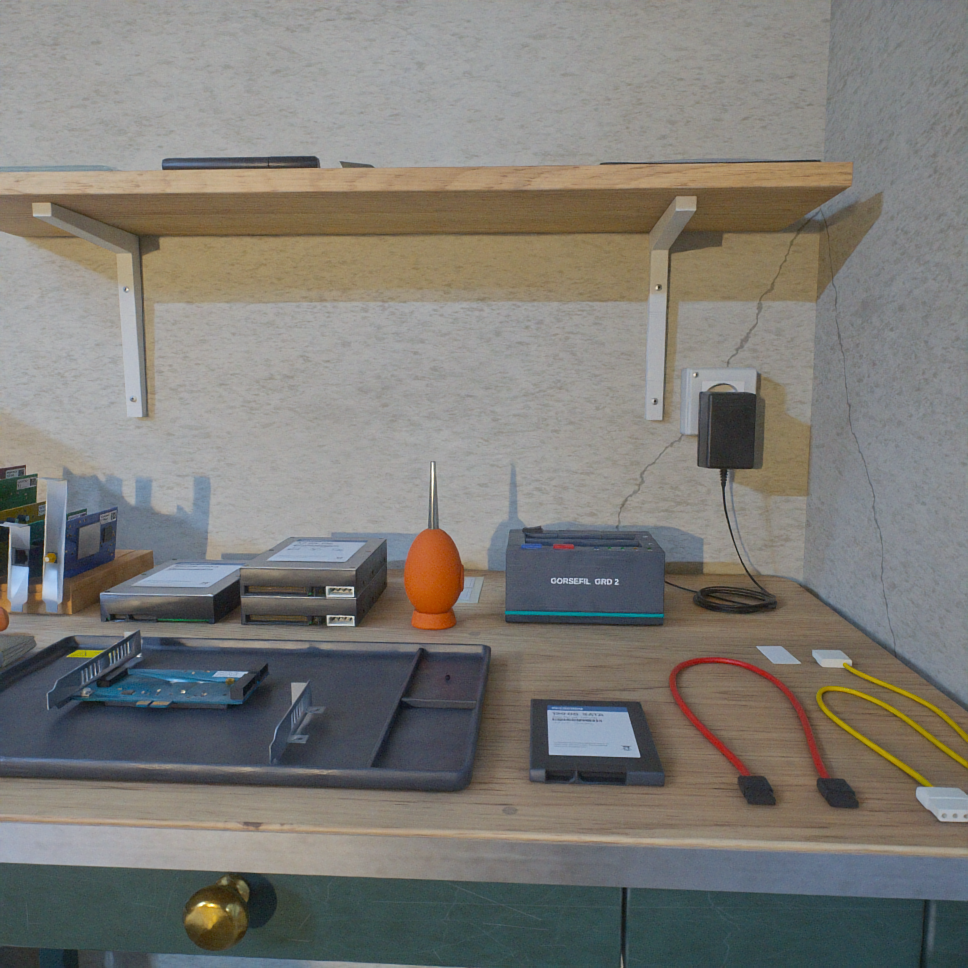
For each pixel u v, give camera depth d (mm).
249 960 1015
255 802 410
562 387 911
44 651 607
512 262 899
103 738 476
